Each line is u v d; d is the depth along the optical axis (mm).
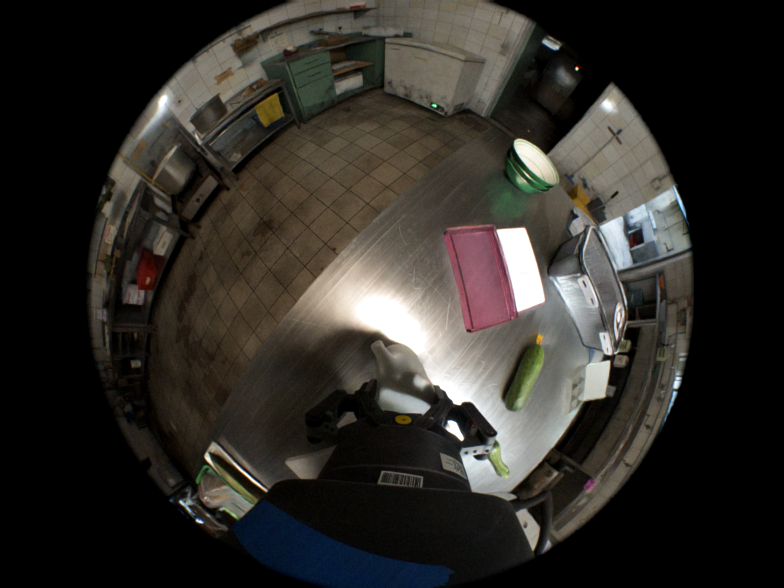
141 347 735
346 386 288
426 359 299
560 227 353
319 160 1258
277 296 1105
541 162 298
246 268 1119
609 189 801
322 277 311
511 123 1504
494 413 288
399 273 317
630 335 997
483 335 308
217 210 1176
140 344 706
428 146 1317
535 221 348
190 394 921
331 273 312
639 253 1167
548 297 324
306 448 264
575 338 314
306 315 301
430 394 169
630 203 600
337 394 146
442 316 310
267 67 552
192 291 1068
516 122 1526
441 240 328
